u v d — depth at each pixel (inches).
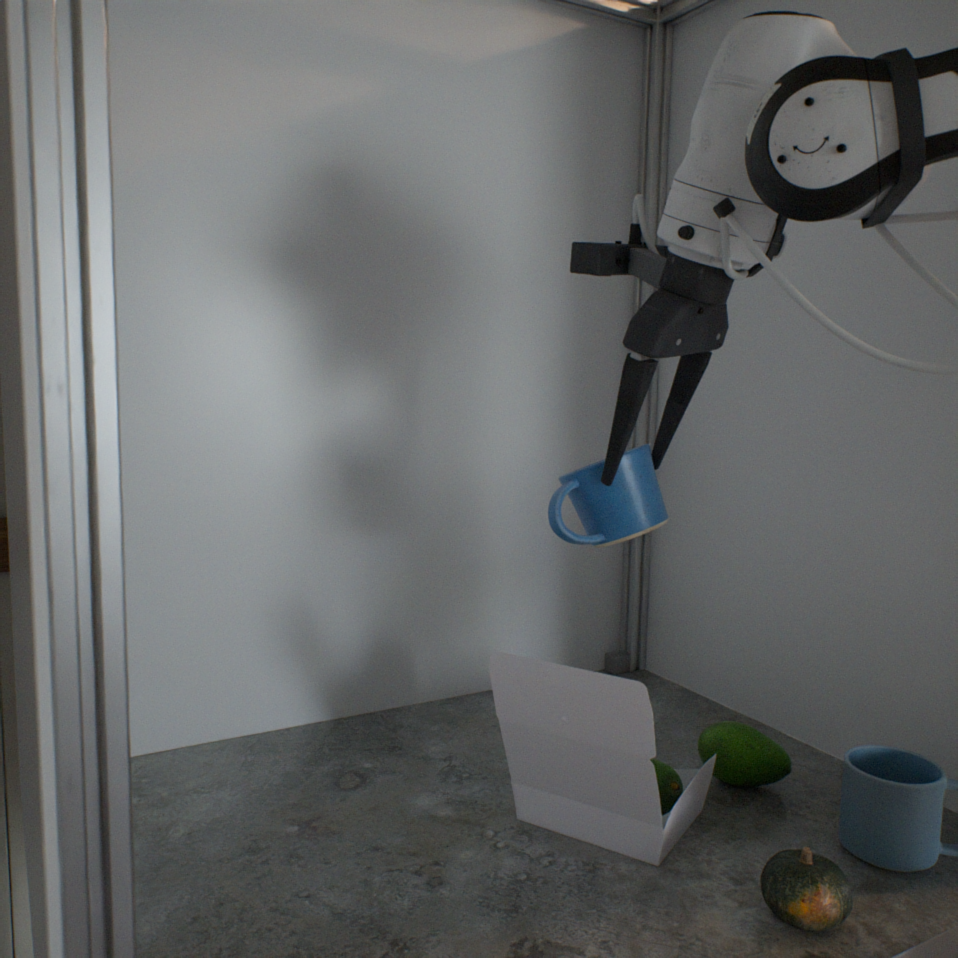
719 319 29.92
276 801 36.14
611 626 53.12
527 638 50.14
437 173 44.07
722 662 47.61
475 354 46.34
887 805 31.37
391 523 45.07
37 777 15.48
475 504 47.41
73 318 14.05
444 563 46.88
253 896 29.60
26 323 13.50
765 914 29.14
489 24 44.52
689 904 29.61
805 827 34.85
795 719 43.39
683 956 26.95
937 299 35.98
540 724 32.12
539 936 27.78
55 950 14.79
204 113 38.32
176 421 39.24
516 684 31.99
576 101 47.59
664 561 51.38
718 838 33.89
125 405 38.12
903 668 38.07
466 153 44.73
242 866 31.37
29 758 20.14
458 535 47.11
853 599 40.14
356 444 43.61
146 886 30.06
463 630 47.96
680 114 48.61
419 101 43.15
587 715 30.72
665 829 31.40
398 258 43.57
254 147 39.53
